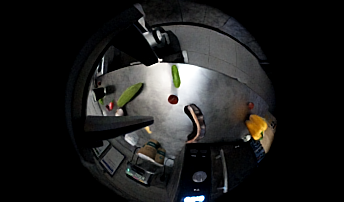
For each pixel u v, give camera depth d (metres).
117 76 0.184
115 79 0.193
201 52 0.681
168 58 0.697
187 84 0.145
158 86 0.165
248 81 0.538
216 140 0.201
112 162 0.206
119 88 0.207
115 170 0.154
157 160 0.239
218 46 0.524
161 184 0.181
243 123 0.134
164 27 0.544
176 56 0.647
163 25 0.516
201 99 0.151
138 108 0.220
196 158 0.155
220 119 0.159
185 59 0.668
